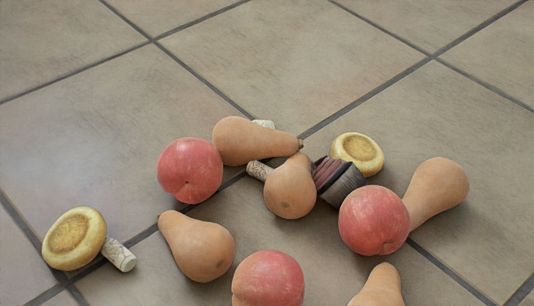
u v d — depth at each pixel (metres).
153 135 0.844
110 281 0.669
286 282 0.582
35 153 0.810
